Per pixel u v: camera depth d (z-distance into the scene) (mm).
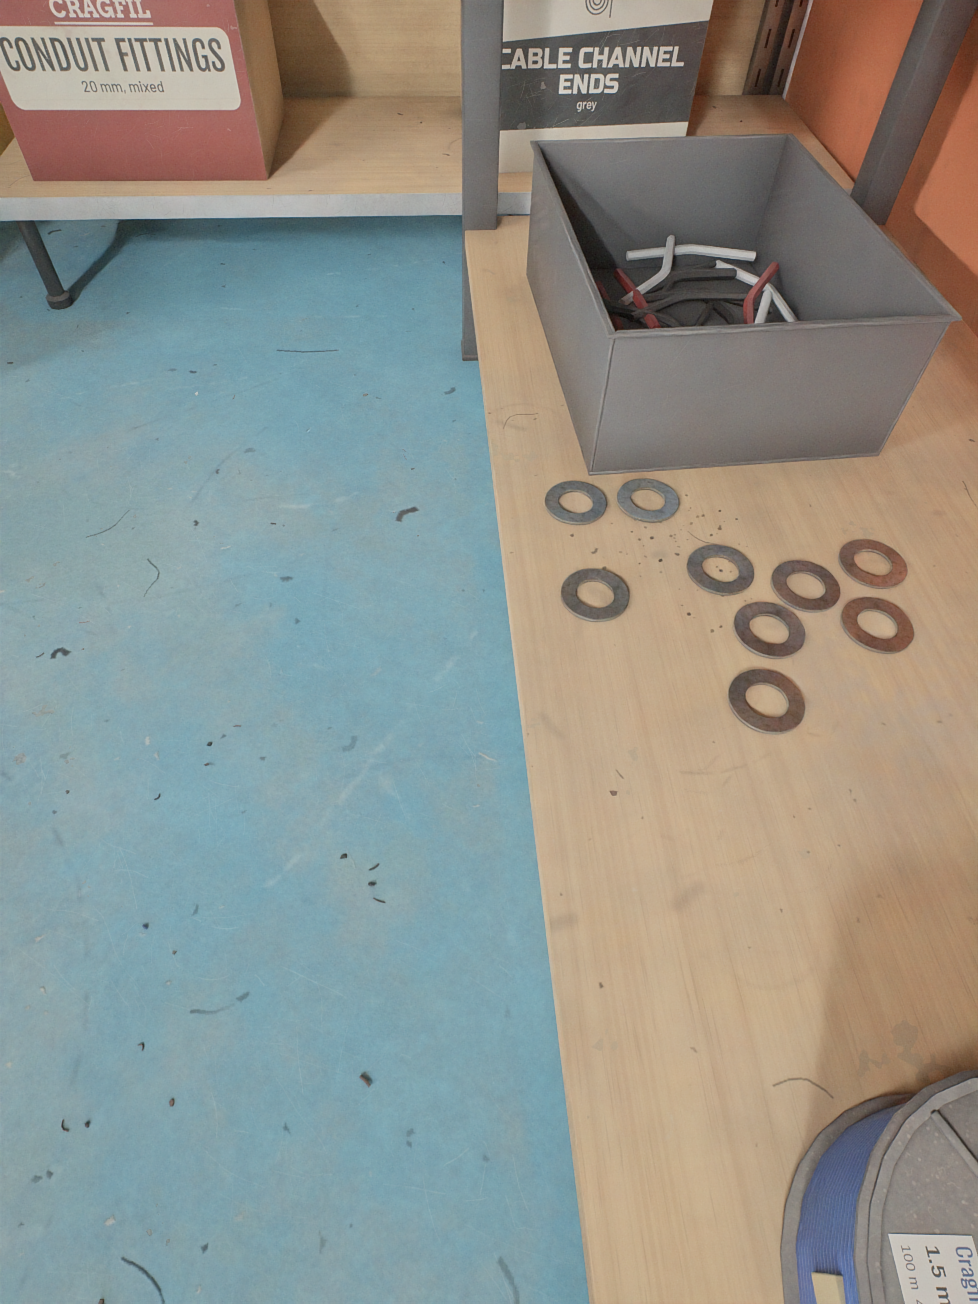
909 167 951
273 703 704
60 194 964
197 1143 499
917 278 596
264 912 589
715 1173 353
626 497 625
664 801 465
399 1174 491
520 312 798
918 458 667
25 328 1068
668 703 508
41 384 991
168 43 879
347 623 762
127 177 987
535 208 763
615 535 602
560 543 596
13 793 645
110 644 741
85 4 847
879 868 442
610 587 566
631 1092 372
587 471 646
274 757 670
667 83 965
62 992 552
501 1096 518
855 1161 315
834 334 563
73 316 1089
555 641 538
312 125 1114
